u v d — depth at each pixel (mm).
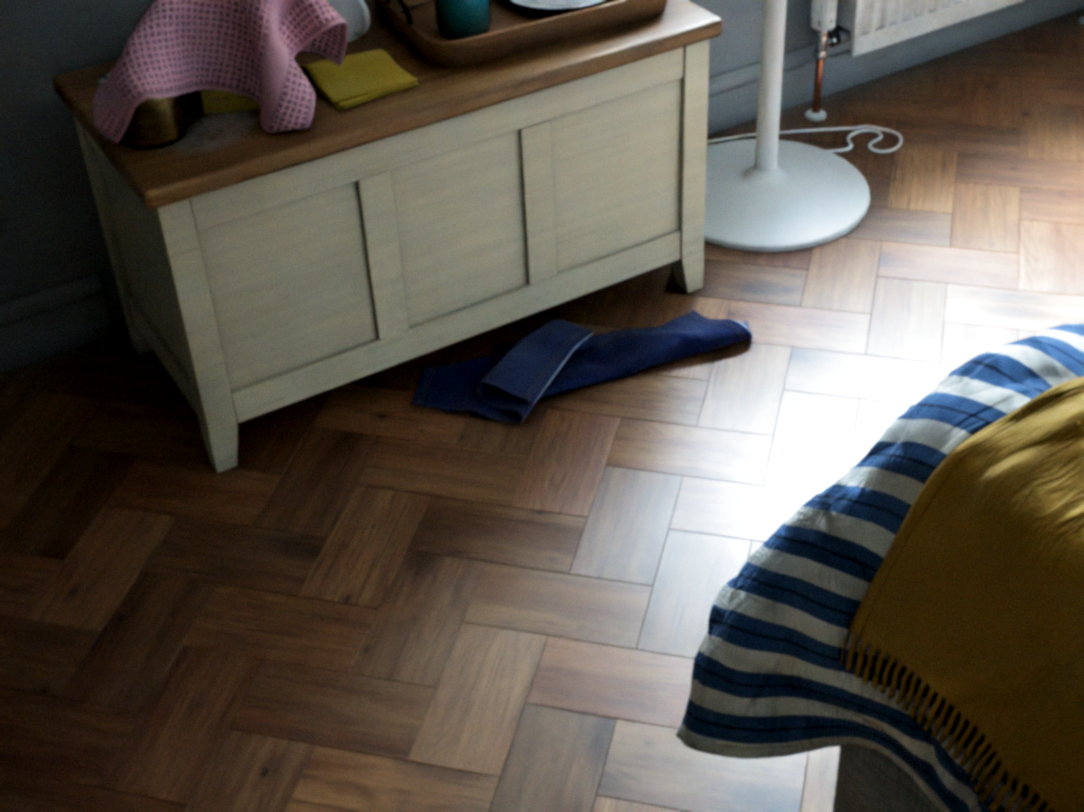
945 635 1237
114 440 2284
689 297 2521
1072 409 1196
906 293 2502
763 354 2385
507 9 2287
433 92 2093
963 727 1272
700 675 1464
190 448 2261
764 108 2640
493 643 1922
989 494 1176
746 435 2228
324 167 2040
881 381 2317
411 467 2204
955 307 2464
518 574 2018
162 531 2117
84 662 1927
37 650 1948
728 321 2404
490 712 1832
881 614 1285
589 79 2195
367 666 1900
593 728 1806
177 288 2016
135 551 2087
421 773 1764
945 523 1215
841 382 2319
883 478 1302
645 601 1969
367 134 2027
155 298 2214
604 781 1744
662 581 1996
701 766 1755
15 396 2383
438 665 1896
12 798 1763
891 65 3127
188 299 2033
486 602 1980
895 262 2577
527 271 2333
